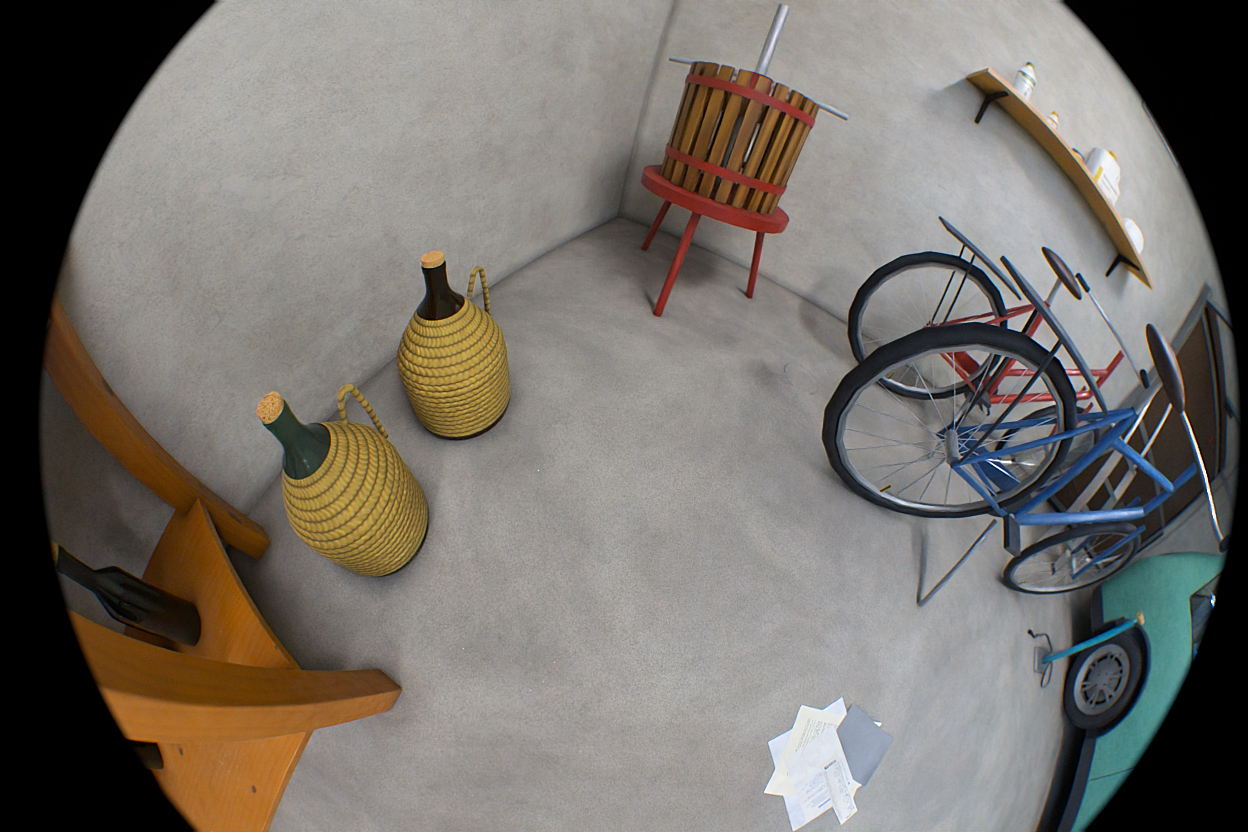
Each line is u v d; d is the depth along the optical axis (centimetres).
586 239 140.2
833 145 97.1
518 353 91.5
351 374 68.5
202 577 19.0
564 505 69.9
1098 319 57.0
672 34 82.8
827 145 98.3
